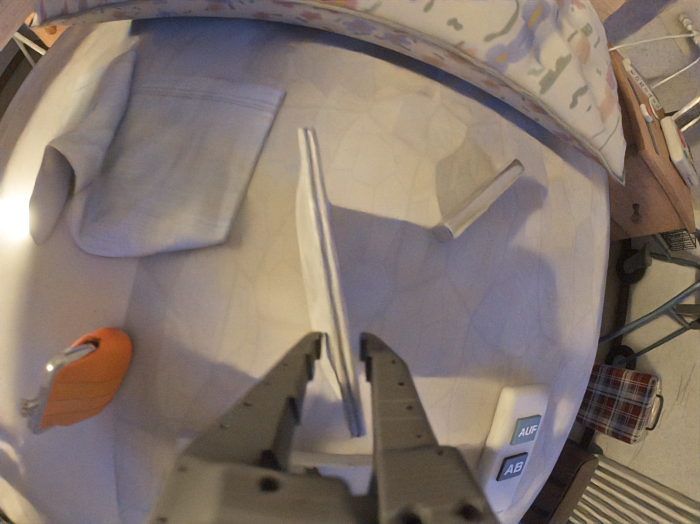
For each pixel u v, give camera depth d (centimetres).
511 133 21.3
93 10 10.3
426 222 18.9
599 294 21.6
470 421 18.1
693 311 31.6
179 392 15.3
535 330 19.6
